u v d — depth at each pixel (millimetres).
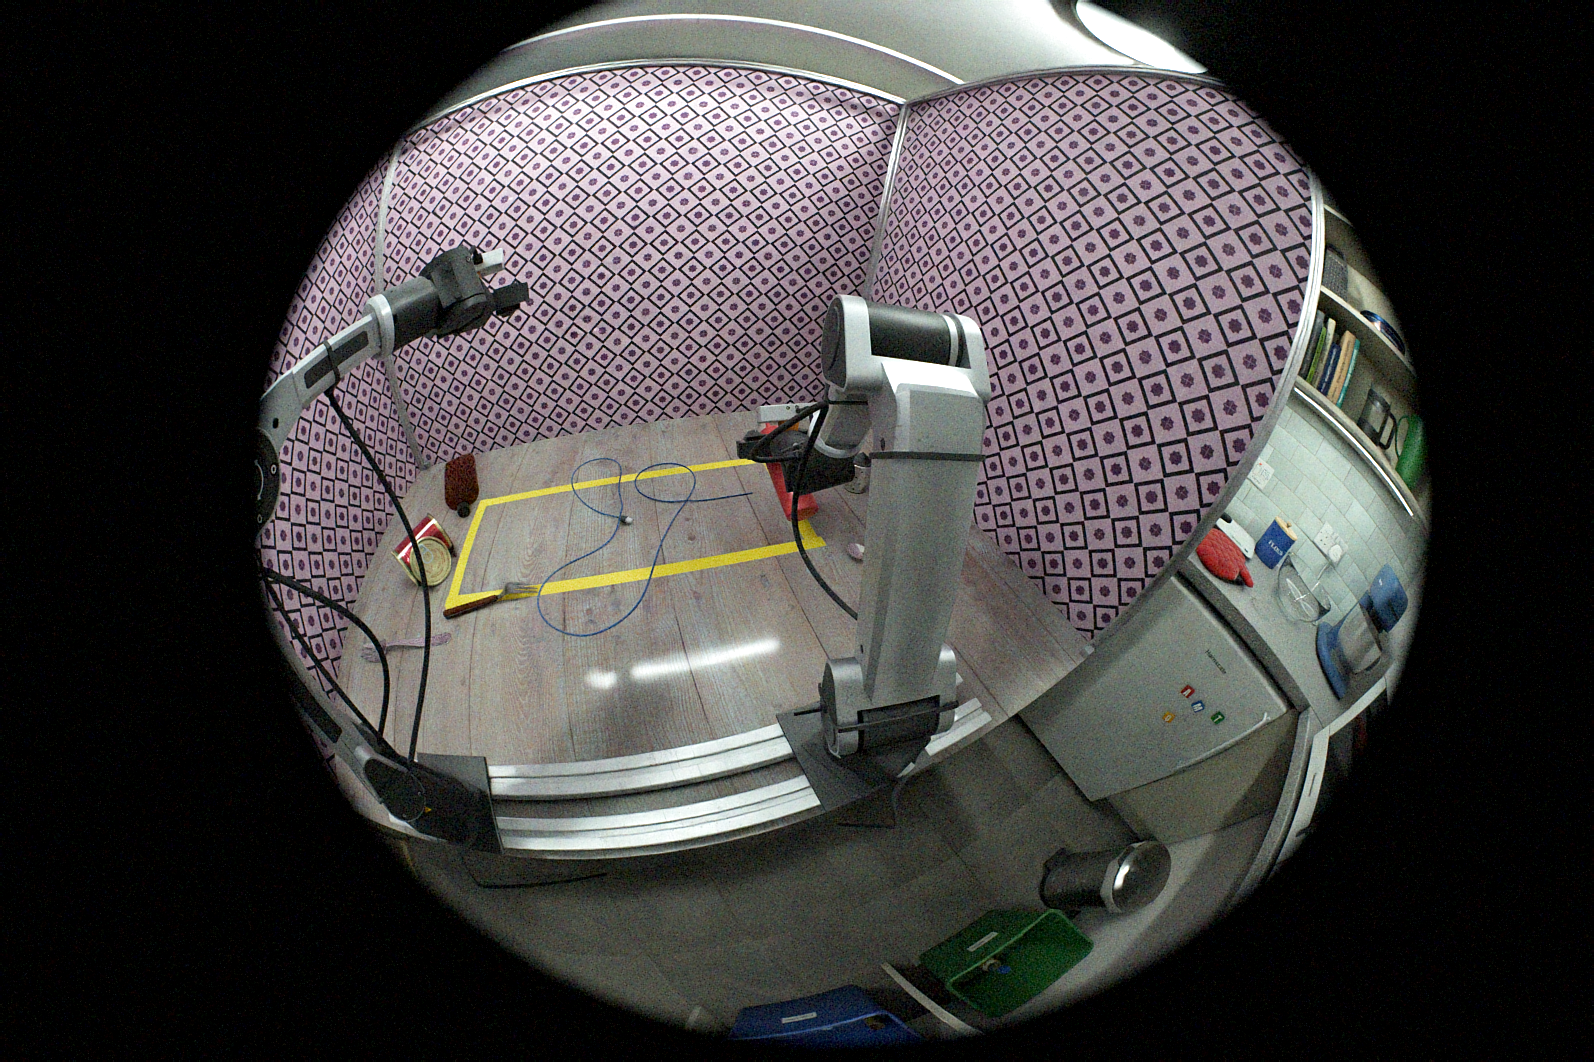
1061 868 546
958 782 907
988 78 300
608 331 698
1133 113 164
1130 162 236
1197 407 319
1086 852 575
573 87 203
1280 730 279
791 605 531
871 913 510
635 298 679
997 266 547
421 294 115
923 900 547
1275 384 205
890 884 601
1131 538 446
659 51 295
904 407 176
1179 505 368
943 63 416
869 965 333
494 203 330
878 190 708
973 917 473
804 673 444
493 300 251
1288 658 327
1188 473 350
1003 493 676
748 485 746
